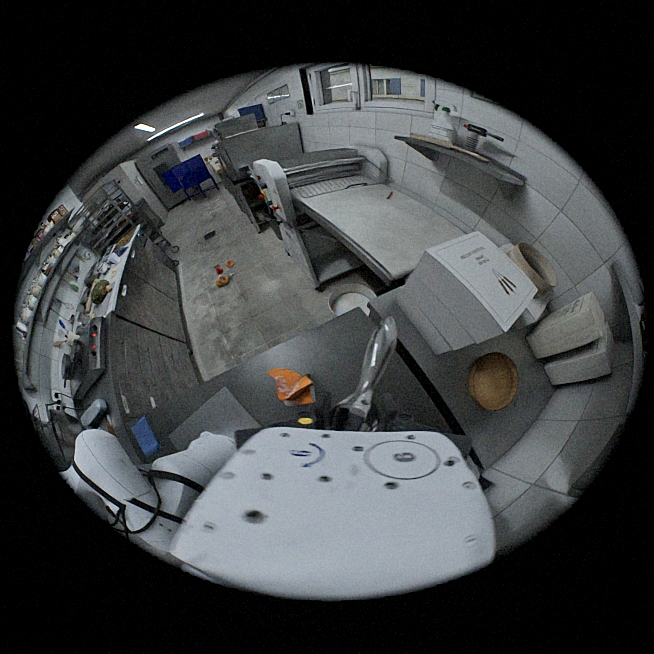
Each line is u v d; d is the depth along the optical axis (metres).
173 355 1.104
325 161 0.655
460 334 0.325
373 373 0.159
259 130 0.671
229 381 0.456
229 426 0.404
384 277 0.561
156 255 1.354
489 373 0.413
